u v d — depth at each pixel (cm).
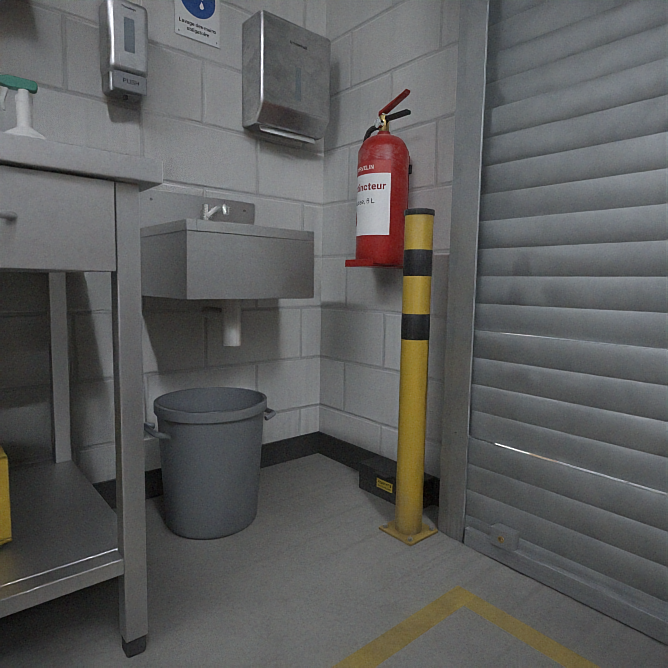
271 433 184.8
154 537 131.9
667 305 96.4
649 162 98.8
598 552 106.0
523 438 119.7
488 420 126.9
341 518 144.6
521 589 112.3
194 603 105.3
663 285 96.8
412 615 102.7
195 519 129.5
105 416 145.3
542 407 115.6
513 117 120.6
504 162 123.4
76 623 98.5
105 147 138.9
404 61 156.4
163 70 147.5
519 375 119.7
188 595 107.9
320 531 136.8
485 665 89.6
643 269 99.3
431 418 154.9
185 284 121.1
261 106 156.7
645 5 99.2
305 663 89.3
